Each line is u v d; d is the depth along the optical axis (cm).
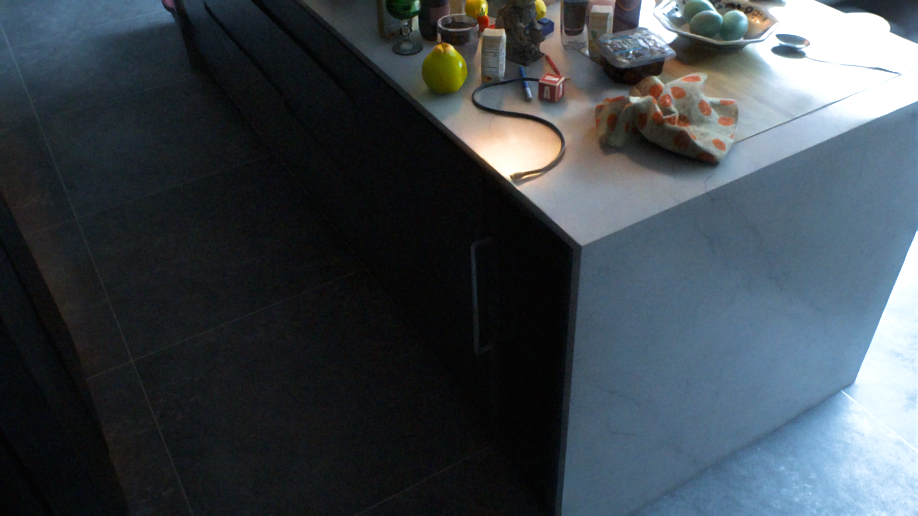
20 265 176.2
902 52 170.4
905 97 156.8
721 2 181.2
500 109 159.0
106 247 278.6
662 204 134.3
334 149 230.8
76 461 143.6
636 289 141.7
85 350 242.2
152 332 246.9
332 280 261.7
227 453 212.4
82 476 146.1
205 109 346.6
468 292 181.0
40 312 177.4
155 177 309.4
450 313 196.0
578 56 174.3
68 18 422.1
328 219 283.6
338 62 201.3
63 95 360.4
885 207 173.9
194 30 346.1
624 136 146.7
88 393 212.5
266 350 239.5
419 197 186.3
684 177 139.8
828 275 177.8
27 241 282.7
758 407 198.0
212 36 318.9
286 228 282.9
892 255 189.4
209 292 259.5
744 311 166.9
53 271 270.1
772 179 144.8
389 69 173.0
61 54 391.0
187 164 315.3
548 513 195.8
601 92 162.5
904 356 228.9
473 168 155.9
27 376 129.1
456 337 198.4
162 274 266.9
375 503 199.5
